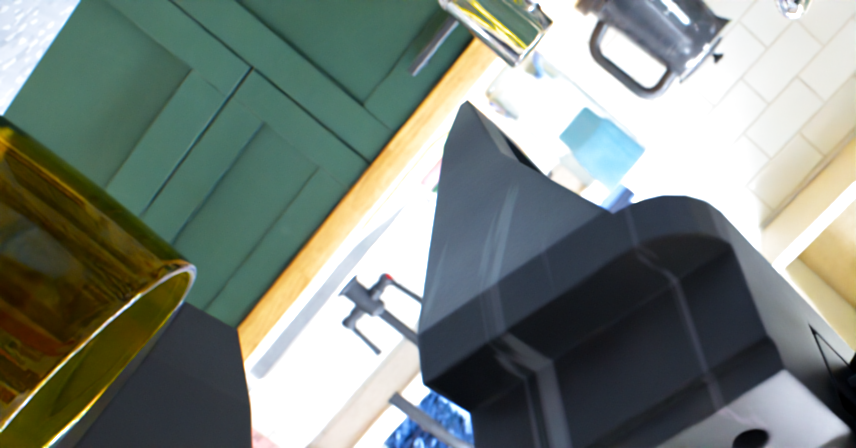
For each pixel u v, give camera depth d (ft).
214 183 5.138
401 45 4.924
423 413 6.604
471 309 0.321
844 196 6.185
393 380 7.700
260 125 5.041
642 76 6.924
